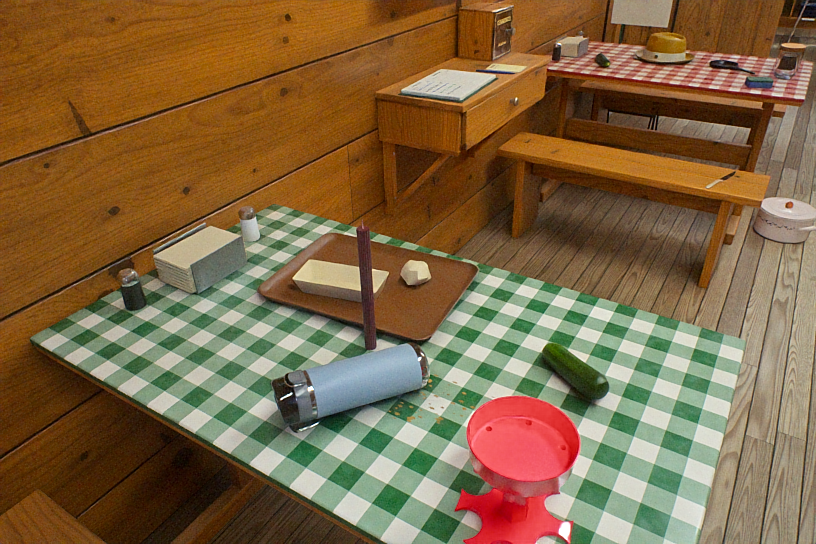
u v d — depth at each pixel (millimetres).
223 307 1260
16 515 1179
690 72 2791
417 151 2319
